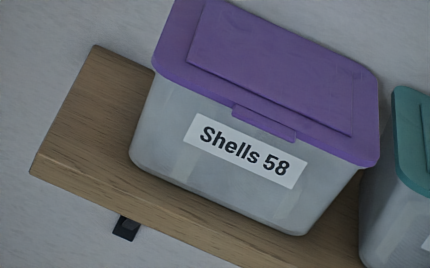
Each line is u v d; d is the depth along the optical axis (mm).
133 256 1072
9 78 992
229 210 836
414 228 839
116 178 806
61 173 796
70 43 968
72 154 807
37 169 797
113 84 918
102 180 797
